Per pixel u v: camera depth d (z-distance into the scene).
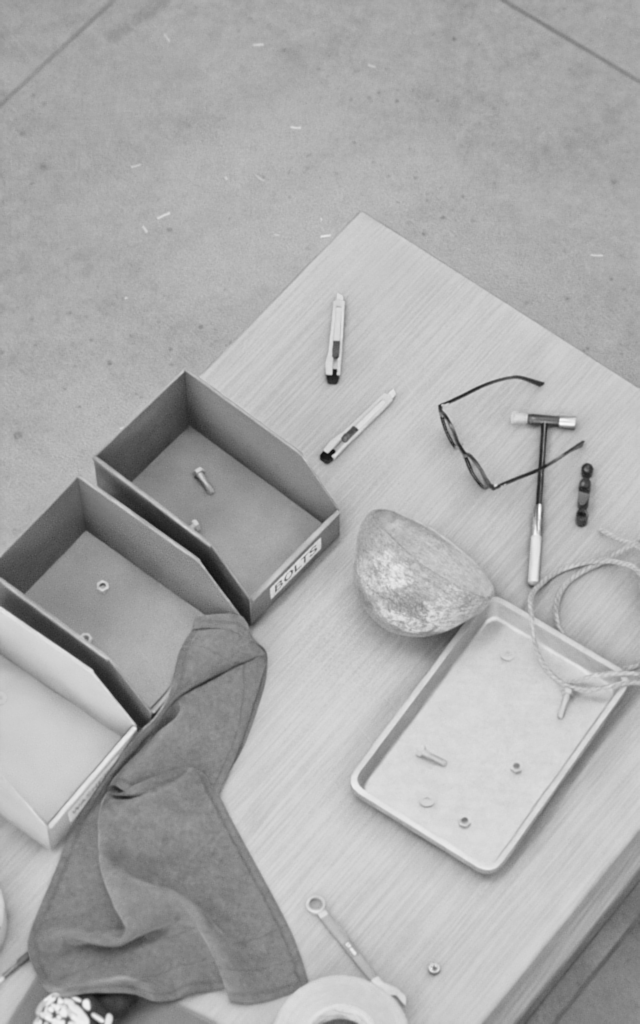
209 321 4.657
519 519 3.481
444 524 3.478
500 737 3.333
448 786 3.302
